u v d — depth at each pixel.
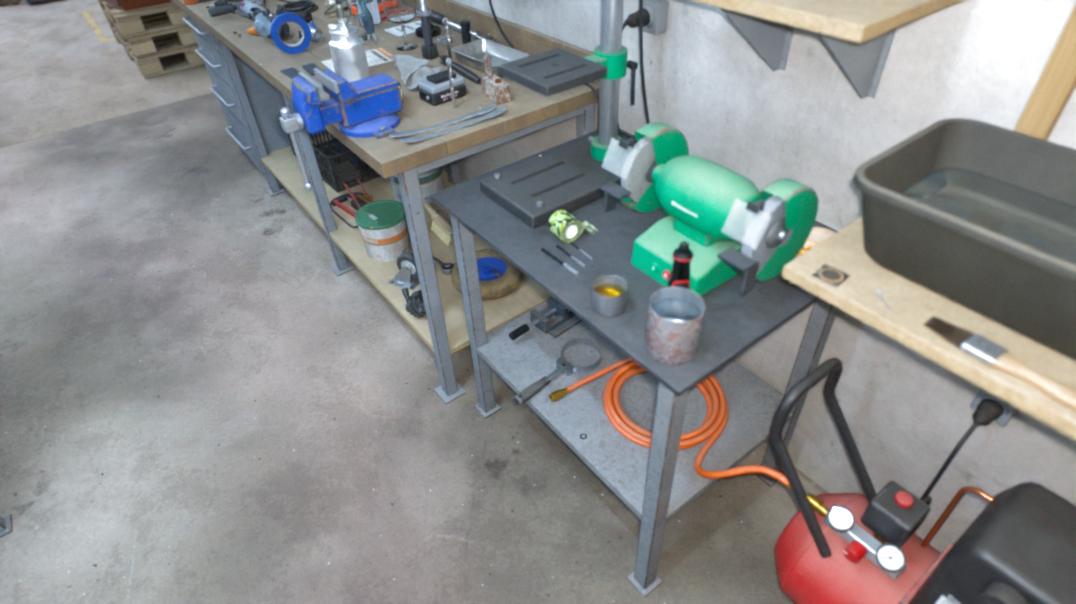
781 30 1.245
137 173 3.386
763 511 1.694
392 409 2.026
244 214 3.008
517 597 1.542
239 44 2.164
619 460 1.488
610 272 1.245
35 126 3.942
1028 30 0.947
